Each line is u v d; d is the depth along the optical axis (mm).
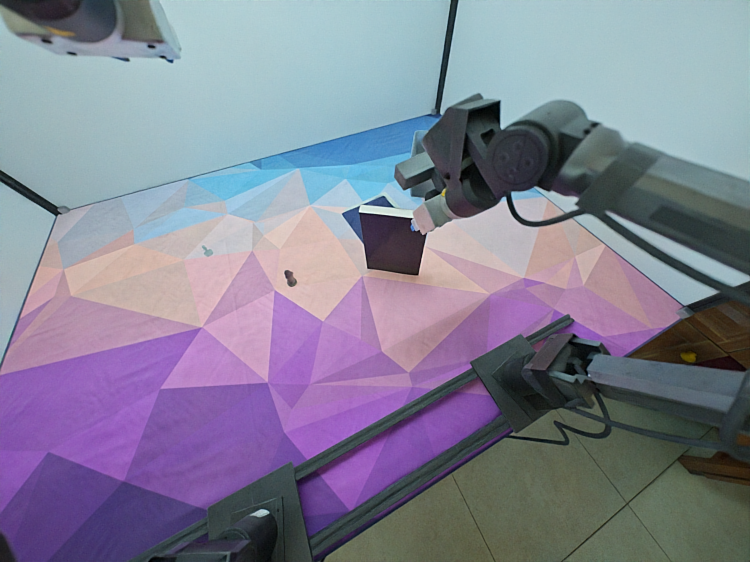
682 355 847
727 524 948
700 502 984
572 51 590
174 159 824
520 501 995
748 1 373
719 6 396
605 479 1027
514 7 669
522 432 1122
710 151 459
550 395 343
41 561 372
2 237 629
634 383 260
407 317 576
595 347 331
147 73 652
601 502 989
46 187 737
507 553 917
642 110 520
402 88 973
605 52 538
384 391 491
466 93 931
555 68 636
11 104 595
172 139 781
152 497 410
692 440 222
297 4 674
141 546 378
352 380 503
